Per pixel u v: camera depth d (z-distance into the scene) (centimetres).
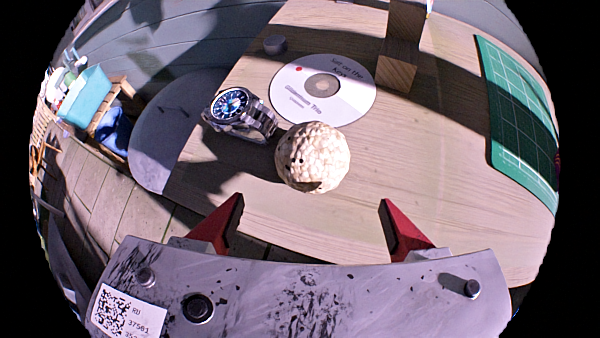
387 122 19.8
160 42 63.3
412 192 16.6
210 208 18.7
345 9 30.4
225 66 69.0
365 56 24.2
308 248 16.1
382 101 20.9
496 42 24.2
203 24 52.7
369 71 23.0
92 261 101.3
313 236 16.4
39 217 139.0
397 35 19.2
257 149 20.6
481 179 15.7
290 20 30.5
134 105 130.1
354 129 19.9
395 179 17.3
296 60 25.2
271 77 24.6
